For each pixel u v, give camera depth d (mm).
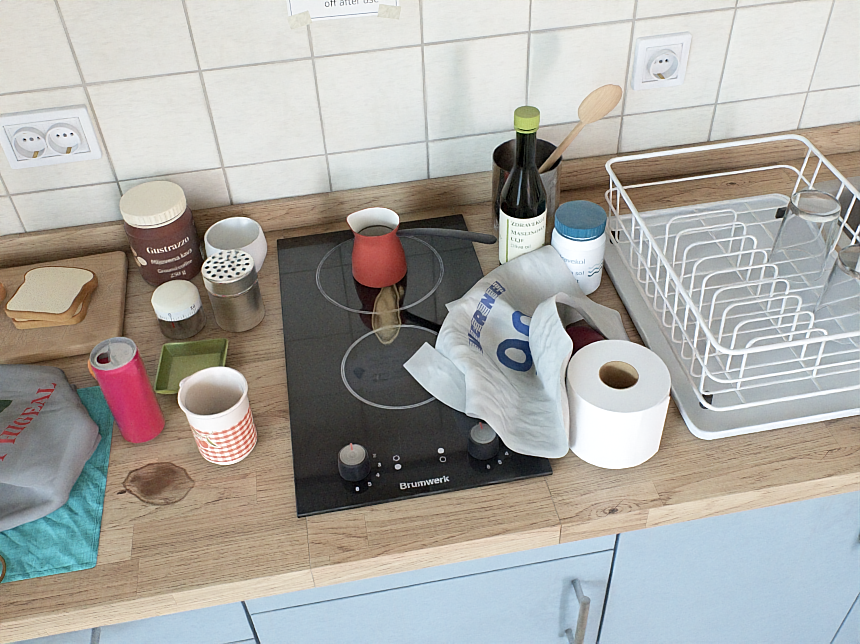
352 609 1039
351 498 950
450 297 1190
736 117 1359
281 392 1080
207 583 887
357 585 1005
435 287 1207
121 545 925
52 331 1156
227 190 1290
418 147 1295
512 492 954
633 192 1367
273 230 1331
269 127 1230
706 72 1295
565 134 1325
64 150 1185
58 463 962
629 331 1134
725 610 1217
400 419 1031
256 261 1224
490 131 1298
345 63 1185
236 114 1208
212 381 989
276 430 1034
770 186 1363
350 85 1208
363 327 1153
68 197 1249
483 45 1203
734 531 1073
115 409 984
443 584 1037
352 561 899
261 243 1225
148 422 1008
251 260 1129
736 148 1380
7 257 1280
